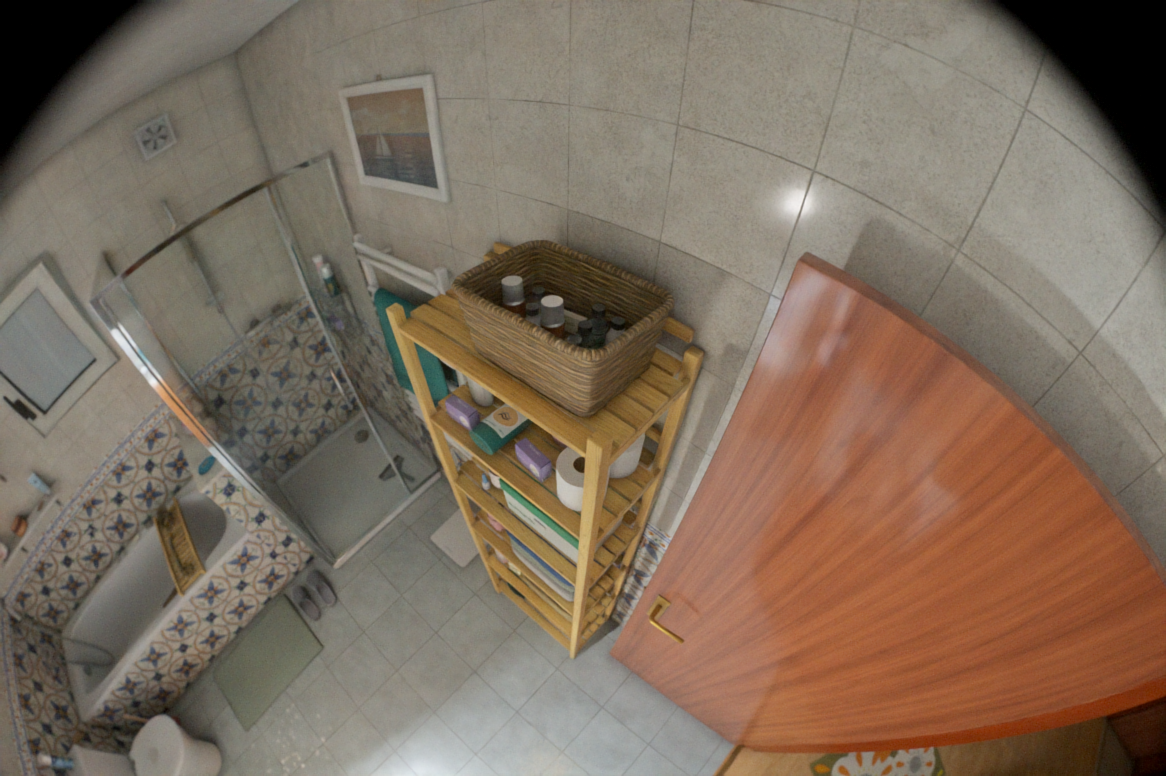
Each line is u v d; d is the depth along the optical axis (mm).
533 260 724
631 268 683
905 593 528
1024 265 247
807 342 406
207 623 1834
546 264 731
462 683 2031
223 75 809
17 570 1044
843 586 624
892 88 224
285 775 1708
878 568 542
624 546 1212
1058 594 308
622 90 429
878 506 477
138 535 1754
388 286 1368
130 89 441
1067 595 296
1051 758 1504
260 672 1971
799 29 233
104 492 1471
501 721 1942
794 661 904
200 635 1820
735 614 946
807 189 391
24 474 977
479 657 2101
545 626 2062
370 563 2342
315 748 1804
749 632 959
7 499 910
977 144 202
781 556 692
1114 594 232
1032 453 271
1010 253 253
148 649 1516
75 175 581
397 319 780
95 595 1561
